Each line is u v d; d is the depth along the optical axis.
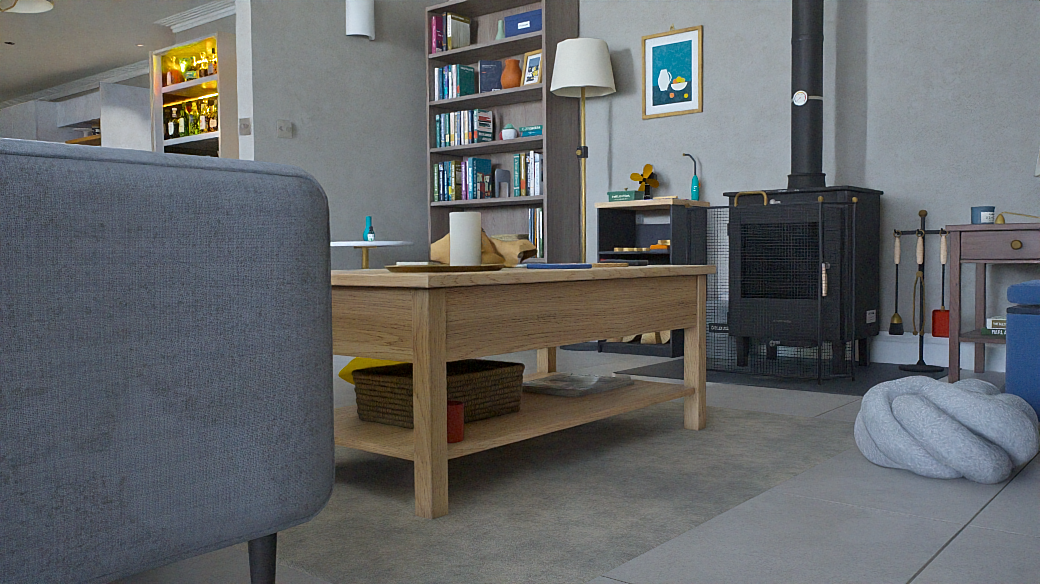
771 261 3.577
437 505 1.612
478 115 4.931
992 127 3.521
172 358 0.978
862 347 3.687
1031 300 2.128
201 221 0.997
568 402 2.164
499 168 5.142
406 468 1.996
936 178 3.661
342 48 4.755
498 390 1.981
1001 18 3.484
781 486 1.831
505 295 1.755
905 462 1.881
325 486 1.150
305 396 1.118
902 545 1.457
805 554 1.418
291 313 1.098
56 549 0.883
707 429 2.405
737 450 2.146
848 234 3.397
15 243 0.846
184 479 0.988
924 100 3.678
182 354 0.987
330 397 1.168
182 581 1.326
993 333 3.222
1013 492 1.769
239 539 1.065
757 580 1.307
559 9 4.622
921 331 3.526
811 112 3.630
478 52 4.945
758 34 4.127
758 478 1.878
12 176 0.848
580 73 4.345
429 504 1.603
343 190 4.783
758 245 3.856
